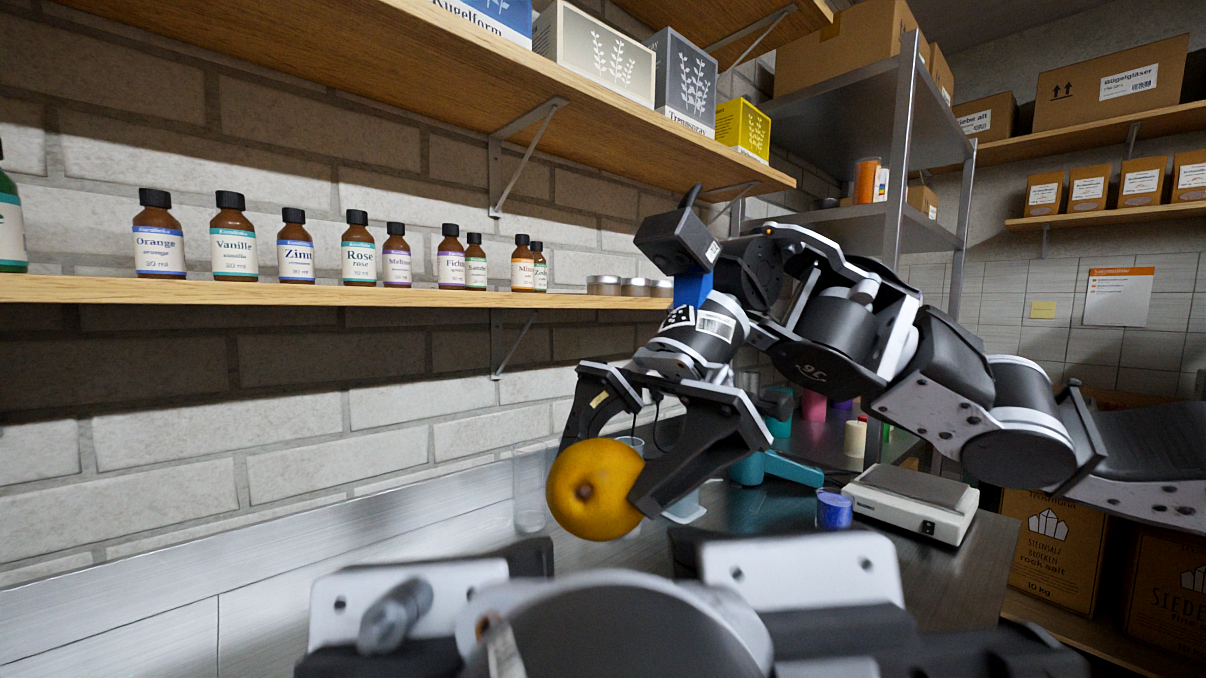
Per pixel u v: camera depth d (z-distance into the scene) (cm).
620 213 97.7
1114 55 153.7
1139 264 169.5
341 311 62.5
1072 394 29.7
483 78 55.3
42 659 44.5
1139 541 145.3
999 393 29.4
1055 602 163.5
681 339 27.7
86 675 42.7
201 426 53.3
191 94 49.9
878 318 33.4
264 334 56.7
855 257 31.4
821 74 113.9
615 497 22.9
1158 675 133.5
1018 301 195.9
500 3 54.6
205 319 52.5
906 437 135.1
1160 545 142.1
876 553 9.4
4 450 43.4
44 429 45.0
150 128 48.1
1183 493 25.5
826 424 148.2
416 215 68.0
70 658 44.7
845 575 9.4
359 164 62.3
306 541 60.7
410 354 69.5
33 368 44.1
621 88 68.7
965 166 151.6
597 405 31.3
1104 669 153.4
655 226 27.6
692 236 26.4
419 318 69.8
